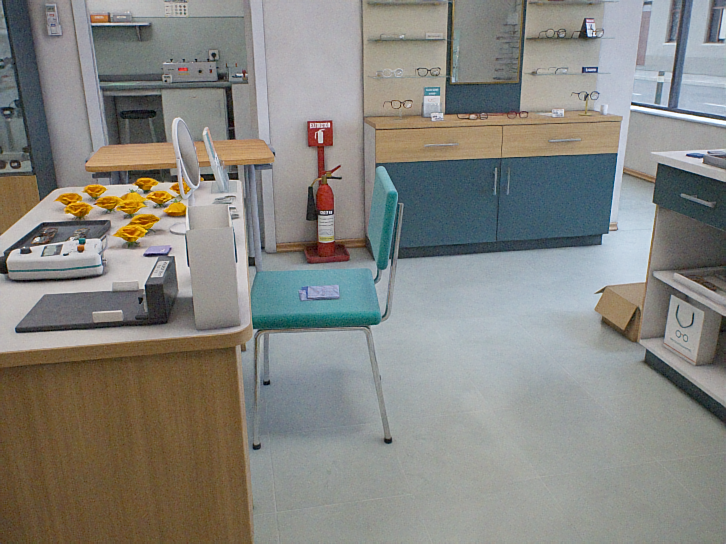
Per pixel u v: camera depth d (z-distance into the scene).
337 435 2.251
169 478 1.369
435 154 3.805
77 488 1.337
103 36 6.202
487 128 3.812
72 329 1.291
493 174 3.911
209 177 6.295
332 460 2.118
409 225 3.917
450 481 2.013
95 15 5.970
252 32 3.733
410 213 3.894
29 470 1.305
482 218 3.991
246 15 3.806
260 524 1.842
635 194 5.629
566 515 1.865
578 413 2.369
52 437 1.291
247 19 3.814
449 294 3.477
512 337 2.973
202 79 6.114
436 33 3.761
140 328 1.292
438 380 2.606
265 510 1.896
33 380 1.246
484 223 4.004
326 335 3.010
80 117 3.720
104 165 3.008
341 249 4.209
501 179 3.931
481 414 2.369
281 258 4.072
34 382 1.248
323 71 3.886
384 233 1.979
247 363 2.757
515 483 2.001
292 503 1.924
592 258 4.019
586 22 3.909
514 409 2.398
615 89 4.262
